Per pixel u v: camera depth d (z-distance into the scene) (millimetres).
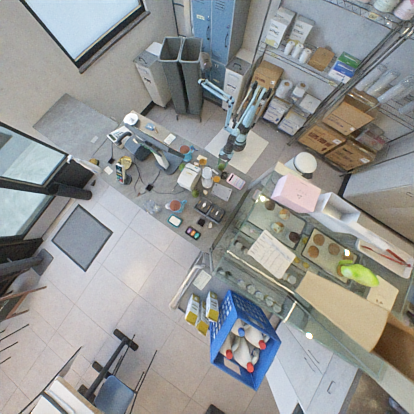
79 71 1152
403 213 1388
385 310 262
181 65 1421
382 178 1382
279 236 728
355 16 925
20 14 752
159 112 2159
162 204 951
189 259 1736
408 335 300
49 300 1631
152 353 1523
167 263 1727
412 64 951
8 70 833
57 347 1526
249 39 1428
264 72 1432
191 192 966
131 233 1799
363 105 1307
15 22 754
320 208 490
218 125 2102
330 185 1913
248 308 765
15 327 1564
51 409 823
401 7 673
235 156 1068
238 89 1615
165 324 1587
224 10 1081
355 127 1320
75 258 1729
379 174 1439
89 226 1810
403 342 298
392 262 502
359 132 1455
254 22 1279
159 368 1491
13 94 909
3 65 806
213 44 1377
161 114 2151
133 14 1255
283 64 1460
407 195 1196
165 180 983
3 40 755
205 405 1413
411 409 360
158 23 1473
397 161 1322
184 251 1755
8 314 1411
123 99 1683
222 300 887
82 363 1494
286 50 1126
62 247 1756
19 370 1469
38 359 1496
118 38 1241
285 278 1003
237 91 1647
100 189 1917
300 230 733
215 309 717
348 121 1315
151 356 1516
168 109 2169
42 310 1607
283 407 997
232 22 1128
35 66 925
